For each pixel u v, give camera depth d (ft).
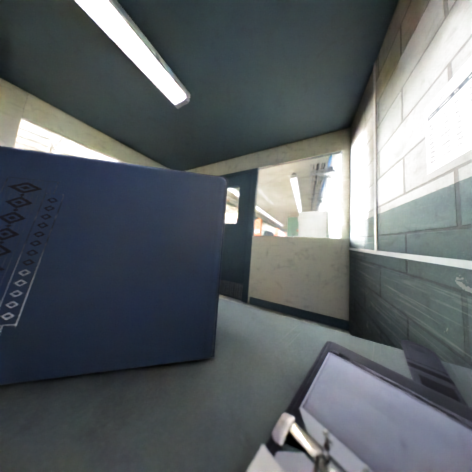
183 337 0.491
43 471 0.258
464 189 1.054
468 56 1.061
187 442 0.302
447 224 1.173
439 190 1.256
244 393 0.404
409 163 1.646
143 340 0.465
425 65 1.465
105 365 0.433
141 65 2.622
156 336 0.475
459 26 1.136
